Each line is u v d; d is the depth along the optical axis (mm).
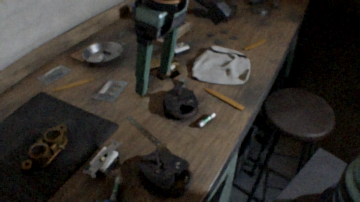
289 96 1202
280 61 906
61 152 622
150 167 562
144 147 635
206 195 542
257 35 1054
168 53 495
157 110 732
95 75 870
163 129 678
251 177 1641
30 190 538
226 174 825
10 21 789
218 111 722
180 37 1050
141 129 679
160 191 542
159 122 697
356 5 3584
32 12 852
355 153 1715
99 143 642
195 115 713
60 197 532
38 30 898
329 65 2587
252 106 732
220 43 1000
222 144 634
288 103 1164
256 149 1810
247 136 1757
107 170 570
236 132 662
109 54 944
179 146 635
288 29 1099
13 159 603
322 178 604
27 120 709
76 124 693
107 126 685
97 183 561
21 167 585
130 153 622
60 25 974
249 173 1647
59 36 970
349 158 1688
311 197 568
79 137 658
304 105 1148
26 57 867
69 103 766
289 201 566
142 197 534
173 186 552
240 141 672
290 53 1448
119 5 1186
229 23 1143
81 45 1035
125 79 846
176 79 837
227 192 946
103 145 643
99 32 1116
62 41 982
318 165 634
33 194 531
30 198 523
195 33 1074
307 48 2852
